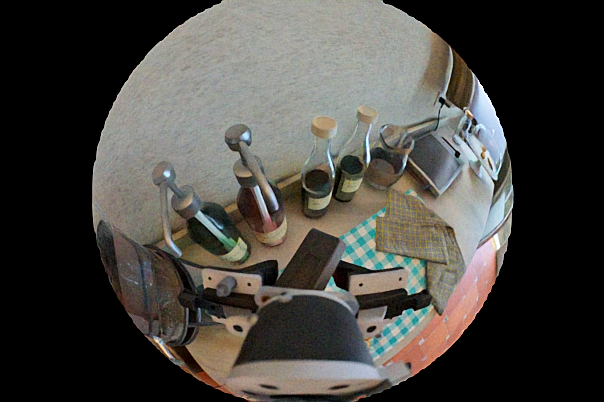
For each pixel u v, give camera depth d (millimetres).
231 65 180
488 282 823
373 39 224
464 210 446
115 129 113
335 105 339
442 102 517
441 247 368
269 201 137
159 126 181
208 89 190
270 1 106
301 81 258
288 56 209
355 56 253
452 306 880
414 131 570
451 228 403
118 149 142
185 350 273
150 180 230
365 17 169
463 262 346
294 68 232
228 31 131
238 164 212
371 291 100
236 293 100
